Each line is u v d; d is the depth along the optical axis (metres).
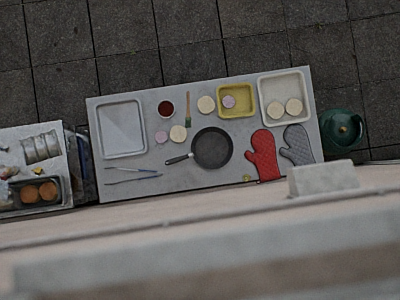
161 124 3.189
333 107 4.056
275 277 0.735
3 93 4.063
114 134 3.184
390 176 2.130
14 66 4.071
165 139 3.174
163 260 0.745
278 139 3.185
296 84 3.194
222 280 0.735
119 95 3.196
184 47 4.074
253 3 4.085
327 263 0.736
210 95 3.195
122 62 4.070
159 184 3.176
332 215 0.754
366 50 4.071
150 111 3.192
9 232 2.204
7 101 4.061
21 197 3.079
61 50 4.074
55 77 4.066
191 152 3.133
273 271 0.736
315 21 4.080
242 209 1.408
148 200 3.301
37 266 0.748
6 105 4.060
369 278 0.735
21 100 4.062
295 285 0.735
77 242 1.376
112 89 4.062
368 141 4.051
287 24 4.079
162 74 4.072
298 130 3.160
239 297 0.735
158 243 0.752
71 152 3.514
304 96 3.169
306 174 1.653
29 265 0.749
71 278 0.743
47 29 4.079
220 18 4.081
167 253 0.746
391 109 4.055
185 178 3.177
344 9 4.083
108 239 1.335
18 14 4.085
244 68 4.067
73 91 4.062
